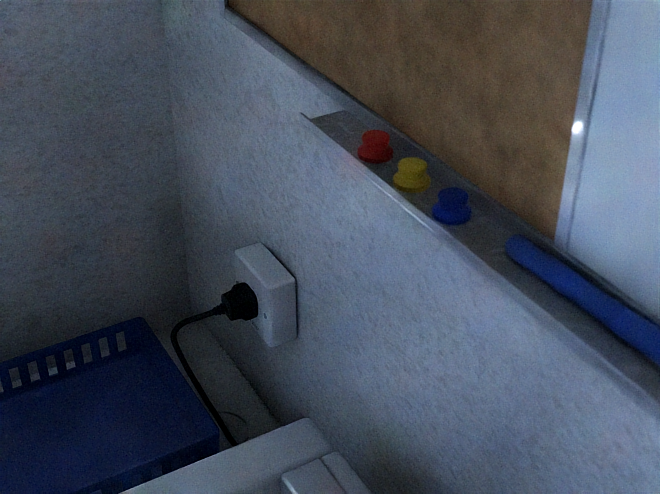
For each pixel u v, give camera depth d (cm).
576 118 57.2
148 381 129.4
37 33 112.4
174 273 140.2
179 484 86.5
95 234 130.0
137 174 128.8
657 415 51.6
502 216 66.3
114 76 120.1
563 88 57.9
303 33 85.3
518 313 70.7
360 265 91.2
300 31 85.6
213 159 118.1
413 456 92.9
